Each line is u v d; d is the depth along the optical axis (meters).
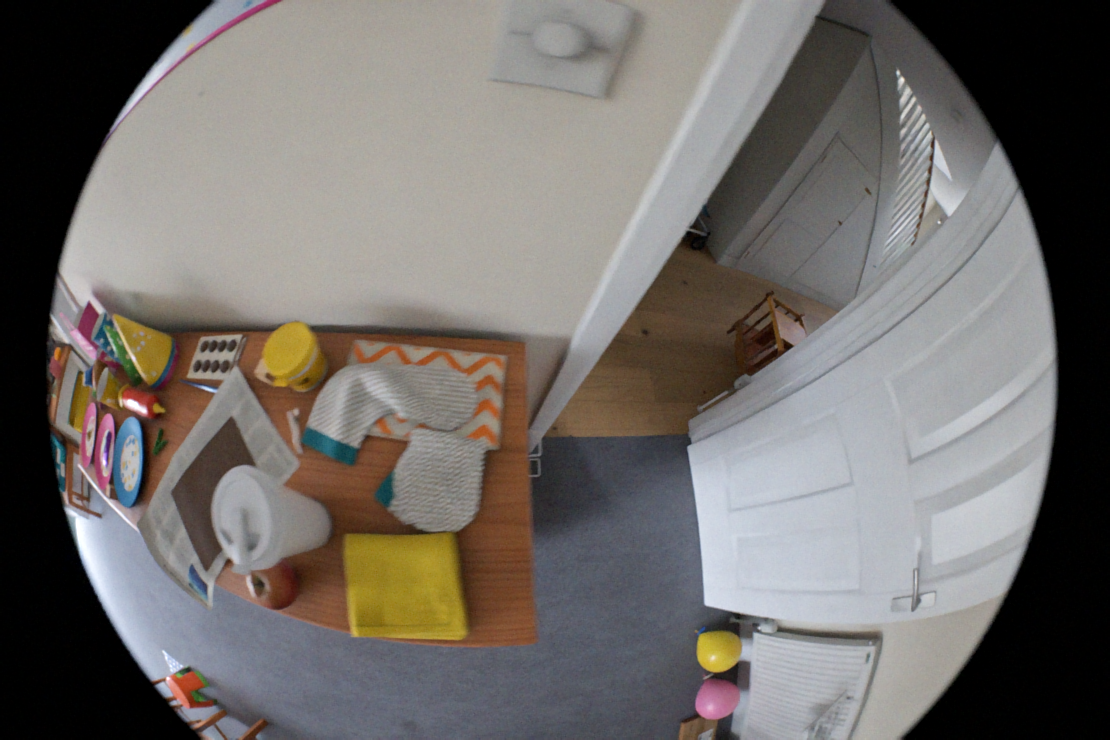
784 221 1.725
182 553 0.162
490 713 0.679
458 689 0.714
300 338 0.309
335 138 0.171
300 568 0.244
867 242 1.701
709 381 1.610
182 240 0.176
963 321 0.229
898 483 0.400
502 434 0.388
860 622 0.347
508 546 0.326
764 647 0.755
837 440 0.634
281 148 0.156
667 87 0.161
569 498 1.172
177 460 0.219
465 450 0.343
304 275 0.309
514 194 0.261
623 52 0.138
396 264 0.325
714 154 0.200
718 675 0.860
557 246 0.325
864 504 0.493
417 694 0.659
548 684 0.791
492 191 0.256
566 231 0.306
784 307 1.482
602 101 0.179
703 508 1.200
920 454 0.354
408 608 0.248
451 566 0.275
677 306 1.827
